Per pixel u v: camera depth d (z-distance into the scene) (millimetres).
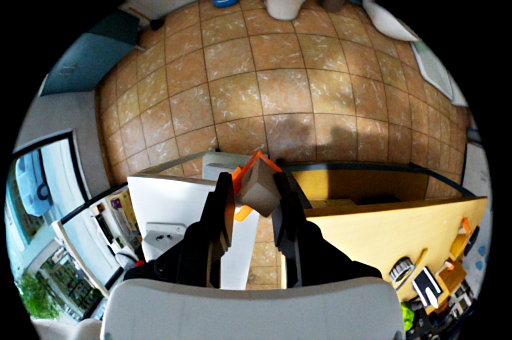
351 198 751
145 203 337
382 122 650
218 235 66
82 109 550
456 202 106
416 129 551
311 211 208
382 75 445
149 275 52
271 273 1490
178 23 390
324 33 392
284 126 829
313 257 51
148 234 349
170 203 325
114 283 1094
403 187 634
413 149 648
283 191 74
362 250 209
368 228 187
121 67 560
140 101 781
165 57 587
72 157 645
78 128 592
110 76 587
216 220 64
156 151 999
